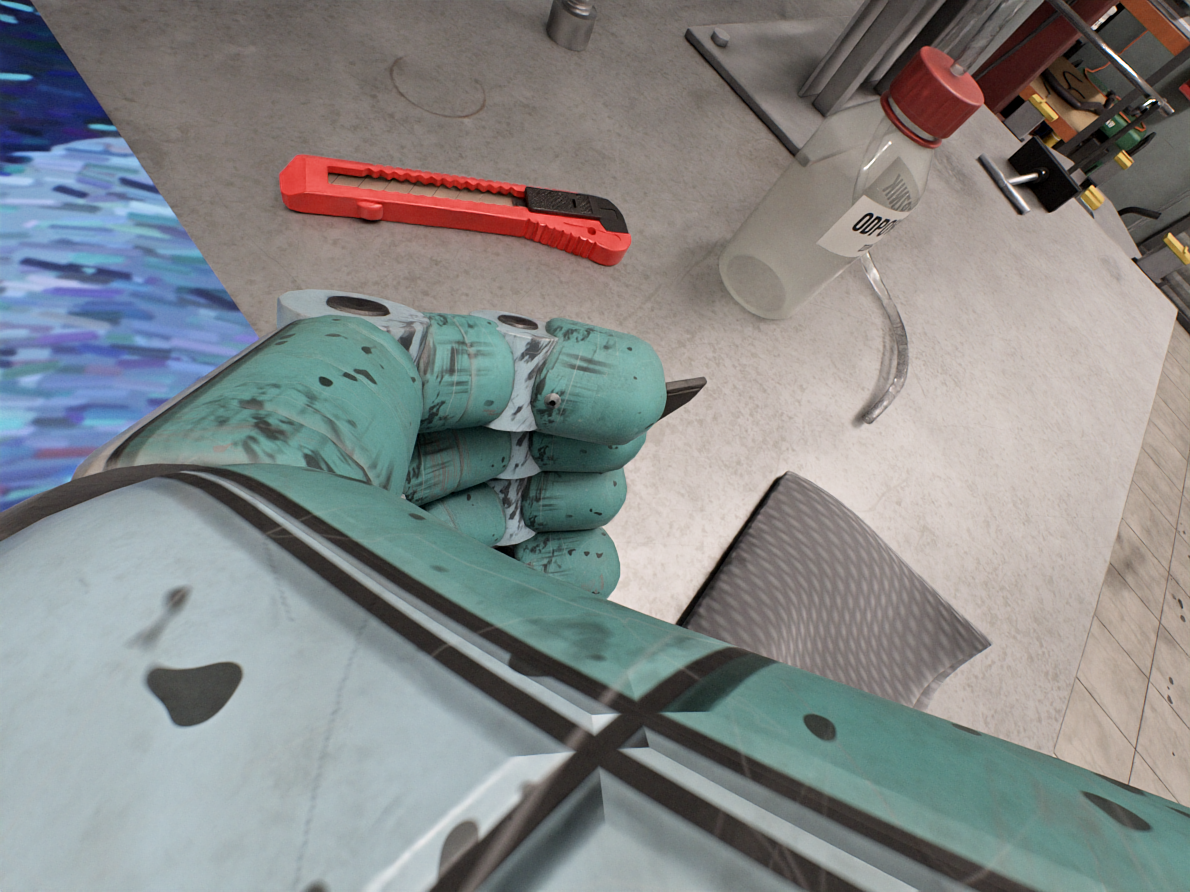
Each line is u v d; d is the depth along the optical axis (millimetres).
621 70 357
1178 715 1697
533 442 98
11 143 184
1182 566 2085
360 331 52
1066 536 329
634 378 78
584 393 77
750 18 474
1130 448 411
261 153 224
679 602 212
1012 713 253
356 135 248
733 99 398
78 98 200
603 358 77
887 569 232
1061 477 355
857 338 331
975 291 418
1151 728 1620
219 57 237
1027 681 265
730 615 198
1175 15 2087
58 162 187
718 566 225
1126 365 474
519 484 112
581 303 257
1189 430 2657
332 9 277
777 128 394
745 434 262
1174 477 2375
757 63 422
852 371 315
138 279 181
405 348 58
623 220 275
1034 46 1298
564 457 101
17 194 177
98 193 188
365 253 223
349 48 270
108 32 221
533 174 282
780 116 399
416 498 85
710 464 246
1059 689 272
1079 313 481
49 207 180
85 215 183
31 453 150
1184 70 2831
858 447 289
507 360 71
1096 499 361
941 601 236
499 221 247
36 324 164
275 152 227
